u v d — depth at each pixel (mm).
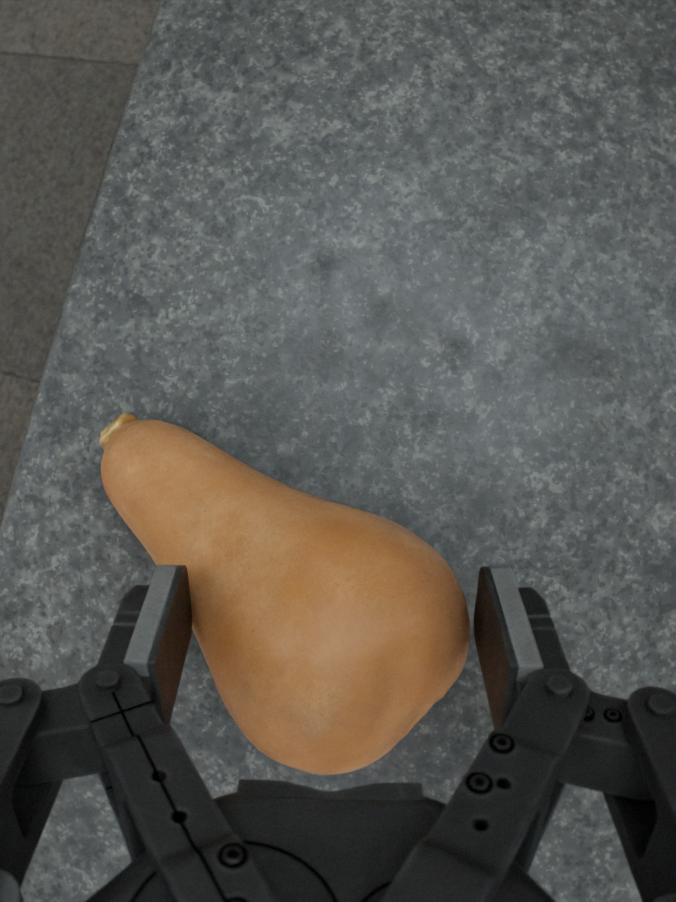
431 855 96
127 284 252
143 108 262
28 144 1114
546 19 243
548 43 241
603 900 197
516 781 109
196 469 203
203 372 243
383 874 102
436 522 224
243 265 247
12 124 1125
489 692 160
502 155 238
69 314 254
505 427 225
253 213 249
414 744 215
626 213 228
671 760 114
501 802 106
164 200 255
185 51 263
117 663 148
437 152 242
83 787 229
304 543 176
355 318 238
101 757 142
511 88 241
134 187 258
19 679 144
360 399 234
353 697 158
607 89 235
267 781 121
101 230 257
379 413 232
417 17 251
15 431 1044
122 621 168
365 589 165
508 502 221
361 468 230
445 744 213
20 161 1111
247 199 250
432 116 244
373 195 243
